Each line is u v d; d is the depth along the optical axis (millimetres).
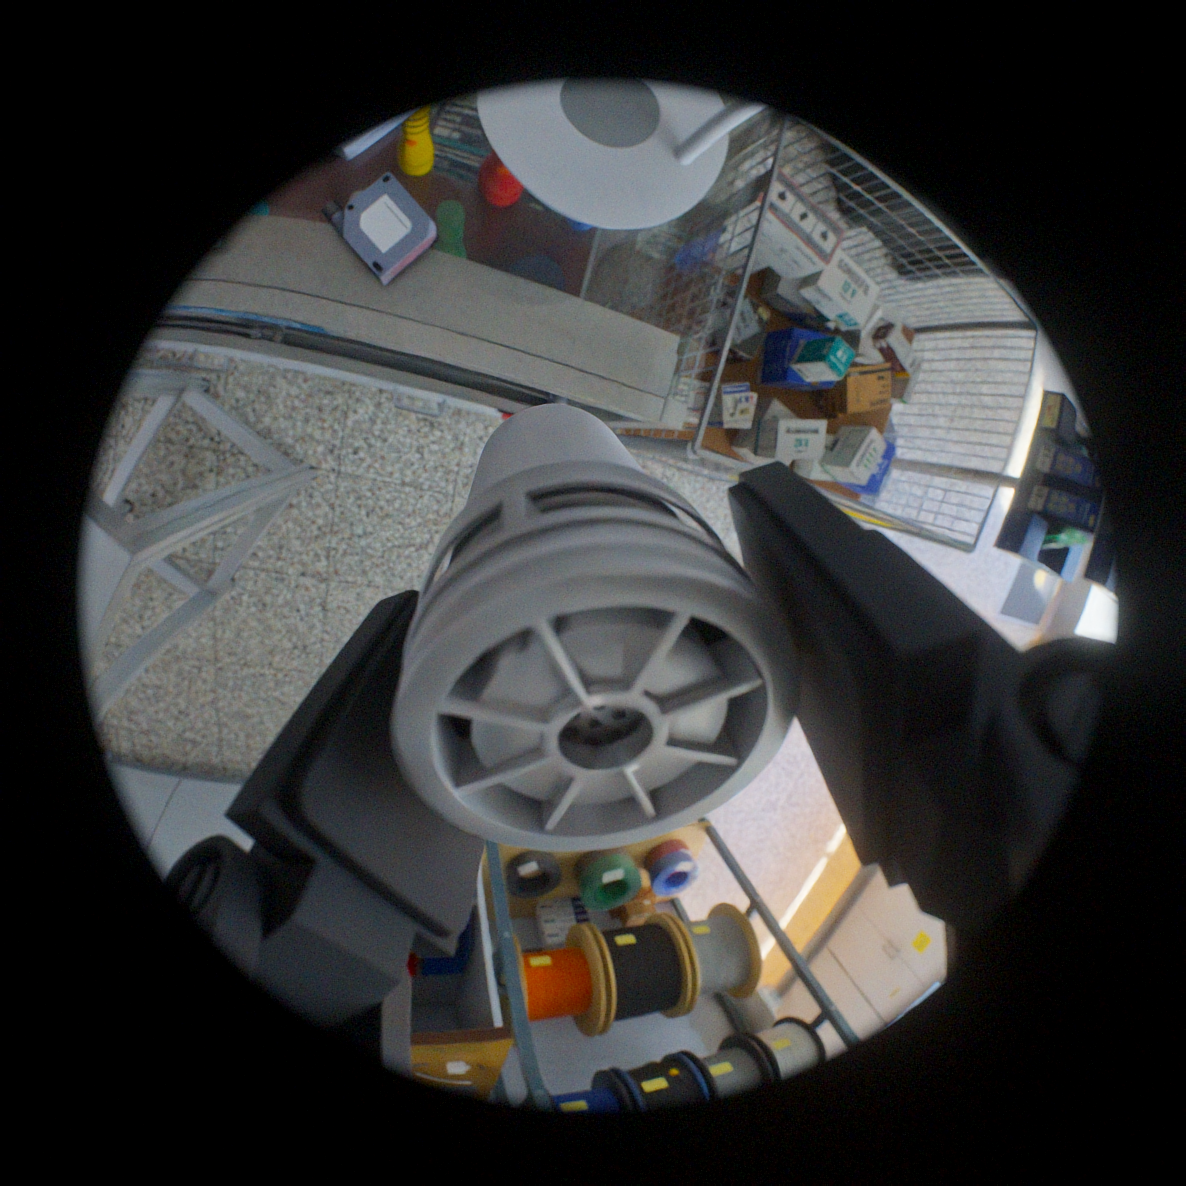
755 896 1520
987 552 2034
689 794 54
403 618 60
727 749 51
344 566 1211
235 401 992
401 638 58
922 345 1511
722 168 1114
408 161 402
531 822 52
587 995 1215
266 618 1191
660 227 1135
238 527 1092
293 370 1011
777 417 822
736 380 836
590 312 334
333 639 1270
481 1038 801
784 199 539
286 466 967
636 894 1809
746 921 1480
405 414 1127
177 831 1011
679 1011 1274
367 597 1259
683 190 293
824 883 2698
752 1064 1026
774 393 868
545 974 1215
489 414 1088
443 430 1168
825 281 666
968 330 799
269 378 1000
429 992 1270
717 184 1129
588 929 1388
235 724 1262
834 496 627
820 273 664
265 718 1285
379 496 1177
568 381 343
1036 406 1821
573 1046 1298
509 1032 829
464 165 575
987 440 1779
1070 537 857
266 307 265
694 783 55
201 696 1202
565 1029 1350
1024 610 2336
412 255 268
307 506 1130
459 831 57
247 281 254
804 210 552
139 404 908
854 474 820
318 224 260
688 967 1293
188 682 1177
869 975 2578
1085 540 885
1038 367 1748
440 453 1186
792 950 1324
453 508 1246
